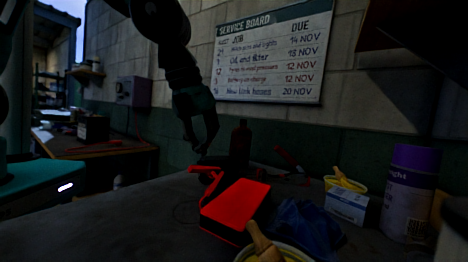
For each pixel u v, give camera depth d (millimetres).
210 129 270
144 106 1274
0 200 283
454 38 324
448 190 375
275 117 738
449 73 327
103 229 249
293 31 680
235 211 279
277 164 733
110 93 1790
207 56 975
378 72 540
